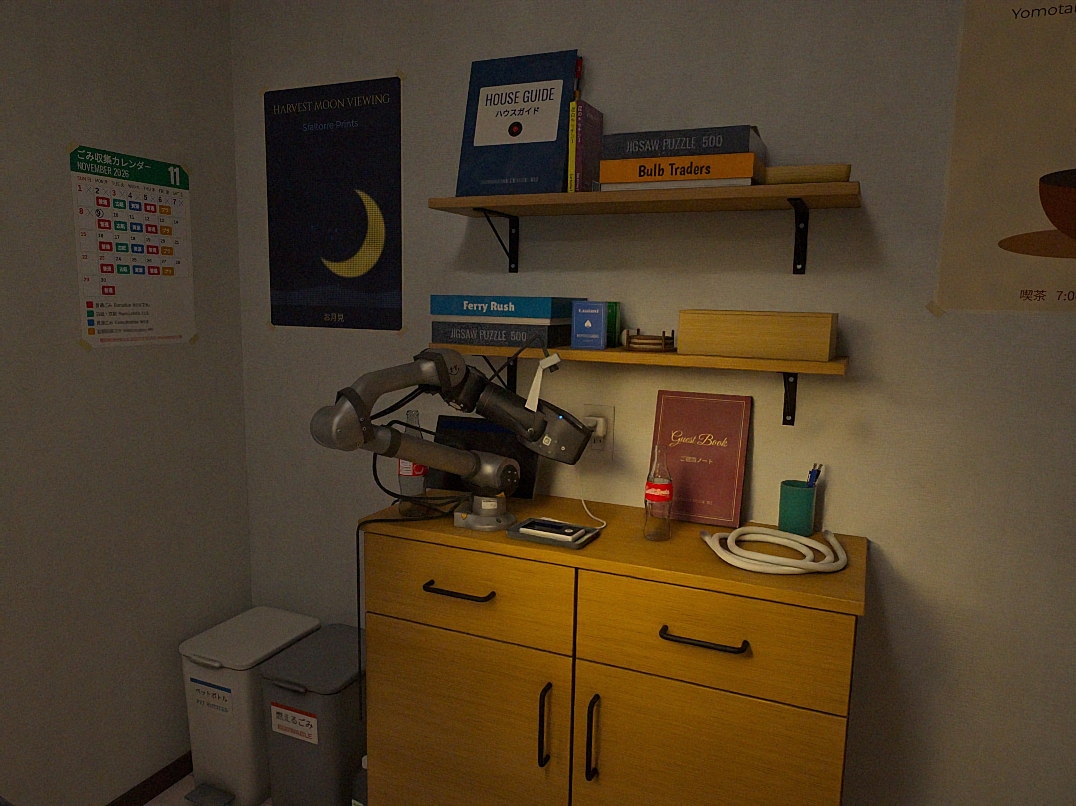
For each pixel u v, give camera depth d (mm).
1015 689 1380
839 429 1445
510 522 1450
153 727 1856
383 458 1883
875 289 1390
